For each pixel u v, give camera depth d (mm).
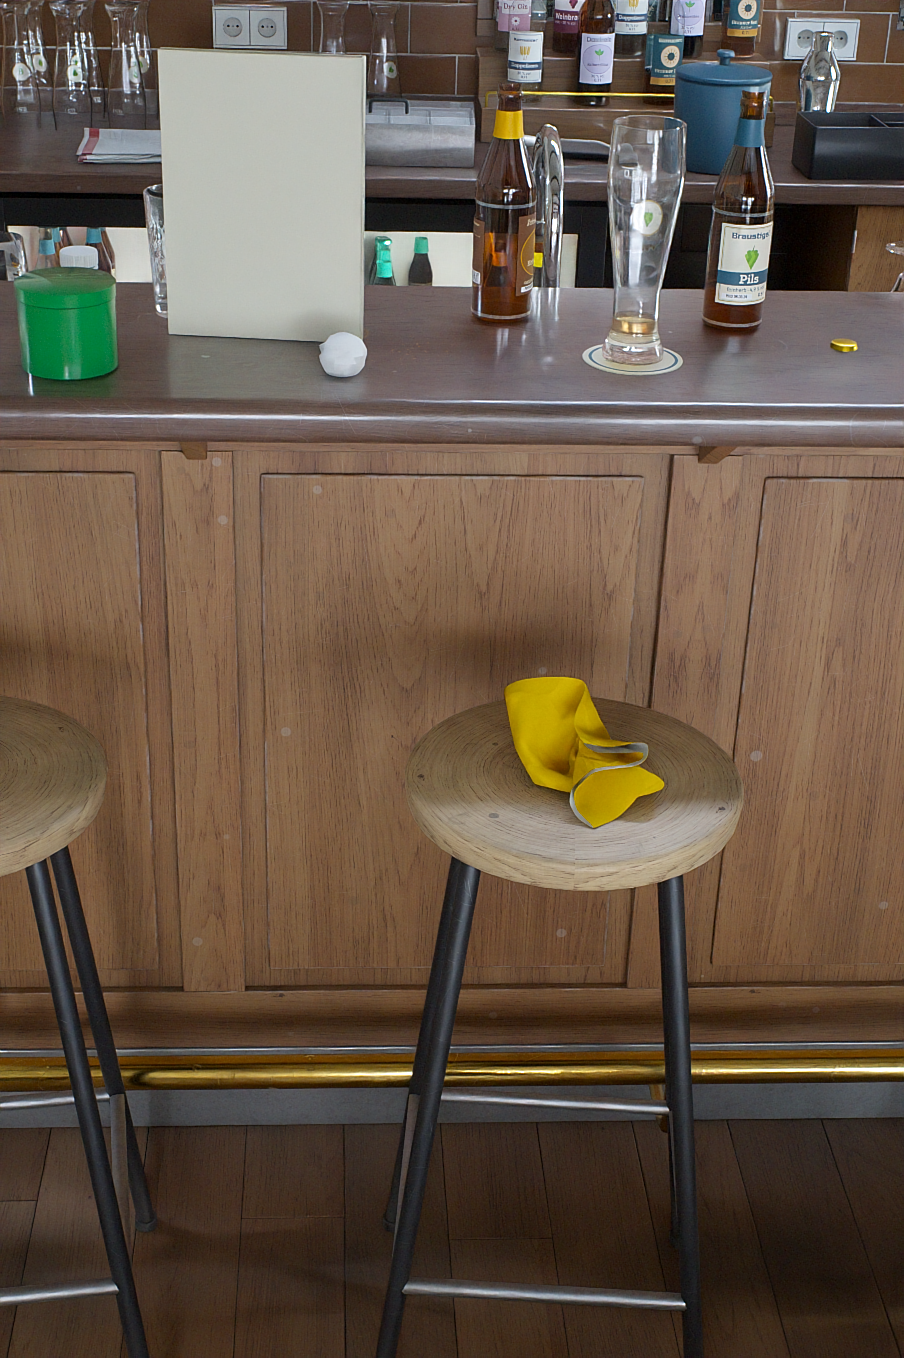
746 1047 2586
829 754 2392
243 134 1987
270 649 2286
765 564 2266
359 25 4025
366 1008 2530
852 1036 2592
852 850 2460
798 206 4187
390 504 2207
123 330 2102
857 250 3759
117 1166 2177
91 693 2301
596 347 2090
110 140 3794
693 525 2232
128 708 2313
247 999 2513
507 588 2264
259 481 2195
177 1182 2505
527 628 2290
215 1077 2357
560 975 2538
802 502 2232
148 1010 2513
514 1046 2567
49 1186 2493
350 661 2298
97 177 3601
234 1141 2578
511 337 2118
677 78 3697
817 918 2506
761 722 2366
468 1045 2564
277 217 2025
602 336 2130
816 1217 2480
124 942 2469
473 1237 2431
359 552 2233
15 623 2253
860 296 2297
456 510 2215
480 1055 2388
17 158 3679
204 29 4013
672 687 2330
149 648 2286
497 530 2229
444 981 1899
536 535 2234
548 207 2280
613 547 2246
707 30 4051
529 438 1938
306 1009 2525
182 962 2482
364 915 2468
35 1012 2506
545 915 2482
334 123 1975
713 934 2519
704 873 2474
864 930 2519
